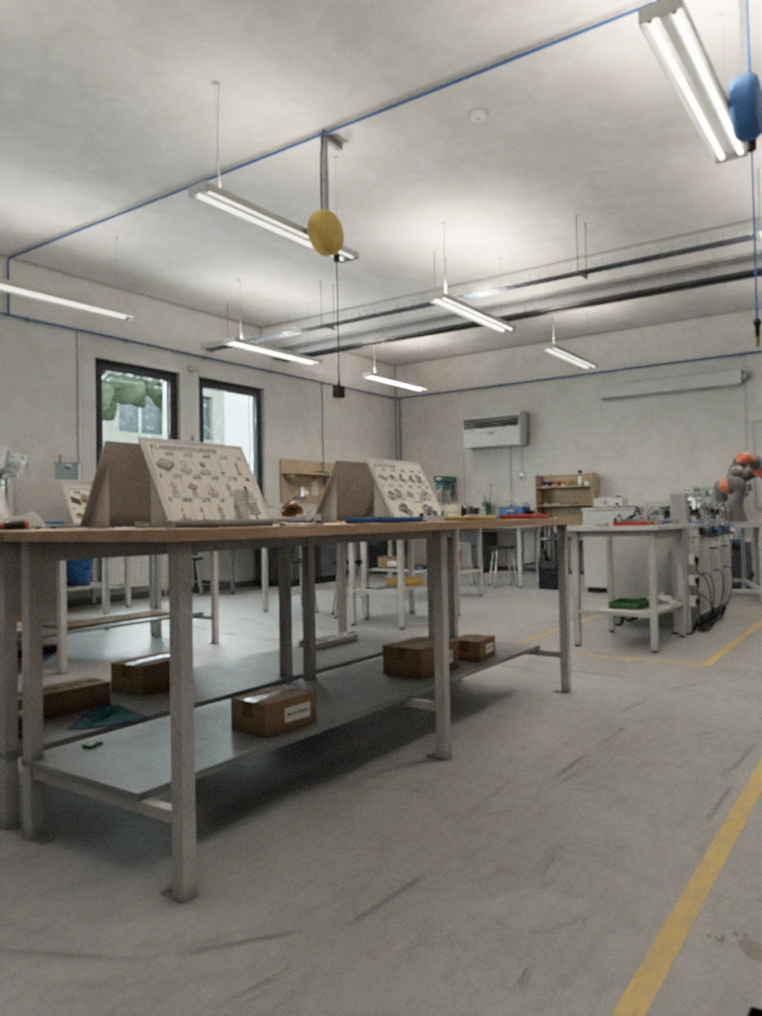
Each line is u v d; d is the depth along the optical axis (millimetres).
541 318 10445
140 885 1826
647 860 1905
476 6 4038
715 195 6506
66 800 2400
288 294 9108
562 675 3725
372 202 6510
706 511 6166
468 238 7395
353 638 4087
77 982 1444
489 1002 1360
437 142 5492
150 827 2173
